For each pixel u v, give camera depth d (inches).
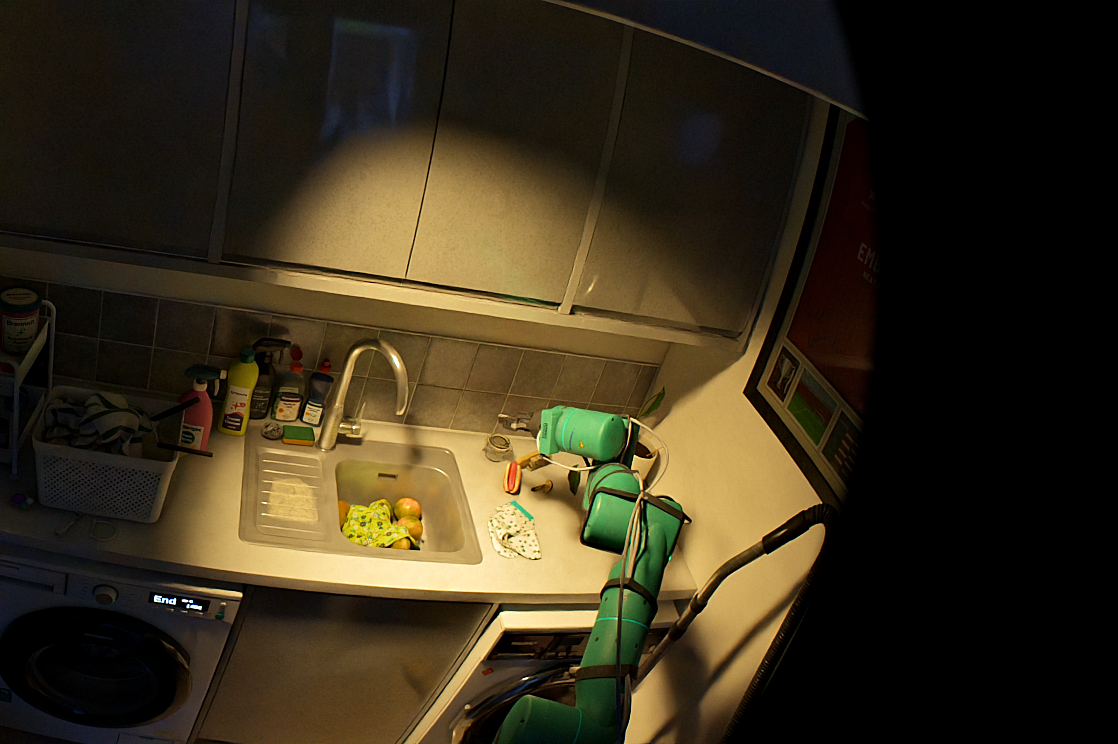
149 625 62.76
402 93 50.69
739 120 41.28
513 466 66.40
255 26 51.91
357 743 65.91
